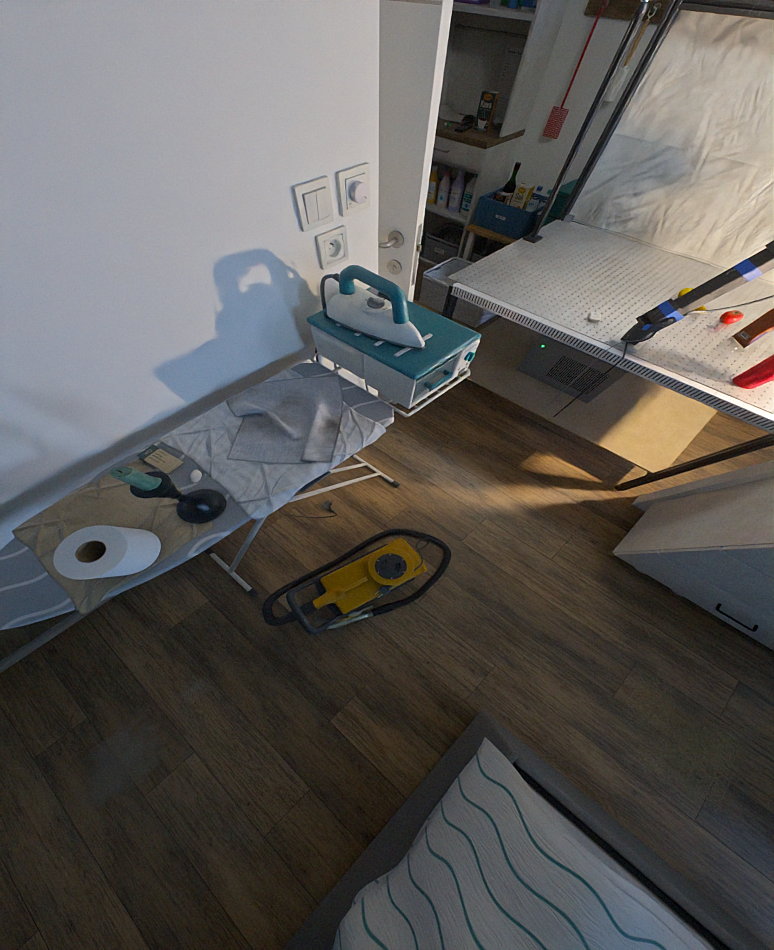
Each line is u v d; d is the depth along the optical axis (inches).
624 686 47.85
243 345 29.80
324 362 40.14
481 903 24.39
